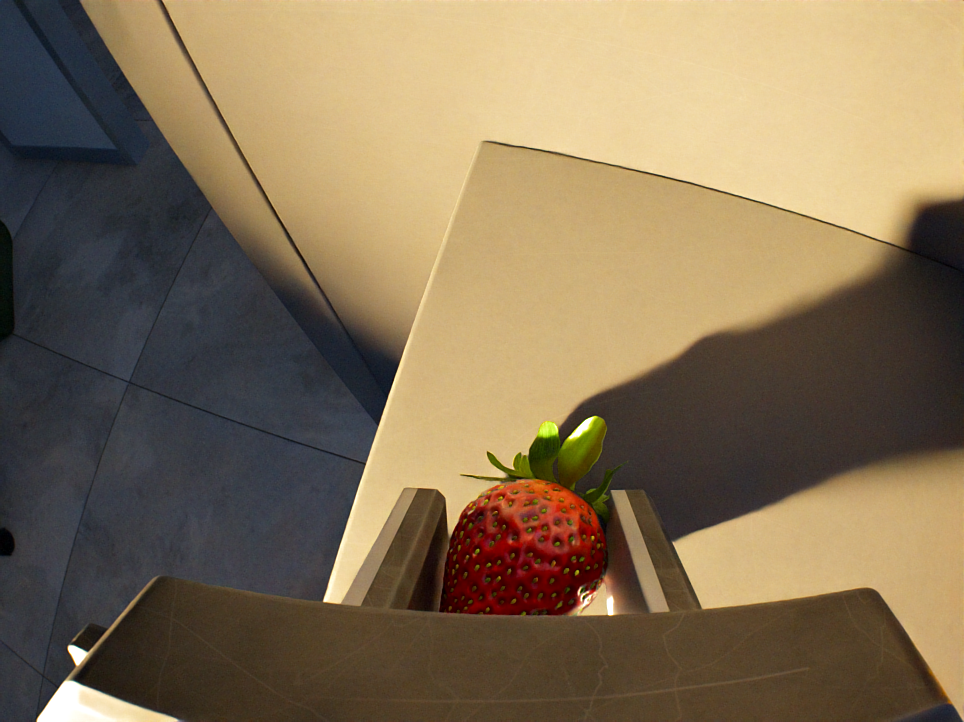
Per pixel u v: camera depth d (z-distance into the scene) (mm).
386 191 224
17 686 727
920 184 132
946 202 132
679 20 119
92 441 915
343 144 203
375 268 289
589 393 147
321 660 53
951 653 107
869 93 114
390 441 146
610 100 151
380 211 239
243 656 52
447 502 139
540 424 145
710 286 156
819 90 121
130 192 1138
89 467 896
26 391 966
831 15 100
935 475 128
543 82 152
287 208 256
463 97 166
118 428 922
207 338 977
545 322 155
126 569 822
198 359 963
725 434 140
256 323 981
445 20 140
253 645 54
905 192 137
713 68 129
